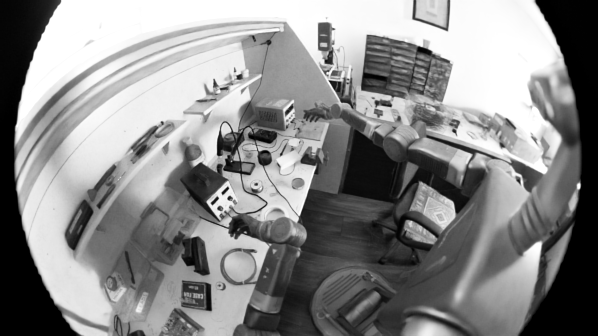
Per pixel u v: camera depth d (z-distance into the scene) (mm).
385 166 1267
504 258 65
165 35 246
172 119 580
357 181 1470
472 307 52
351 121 640
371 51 1457
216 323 338
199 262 450
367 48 1490
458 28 908
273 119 1070
